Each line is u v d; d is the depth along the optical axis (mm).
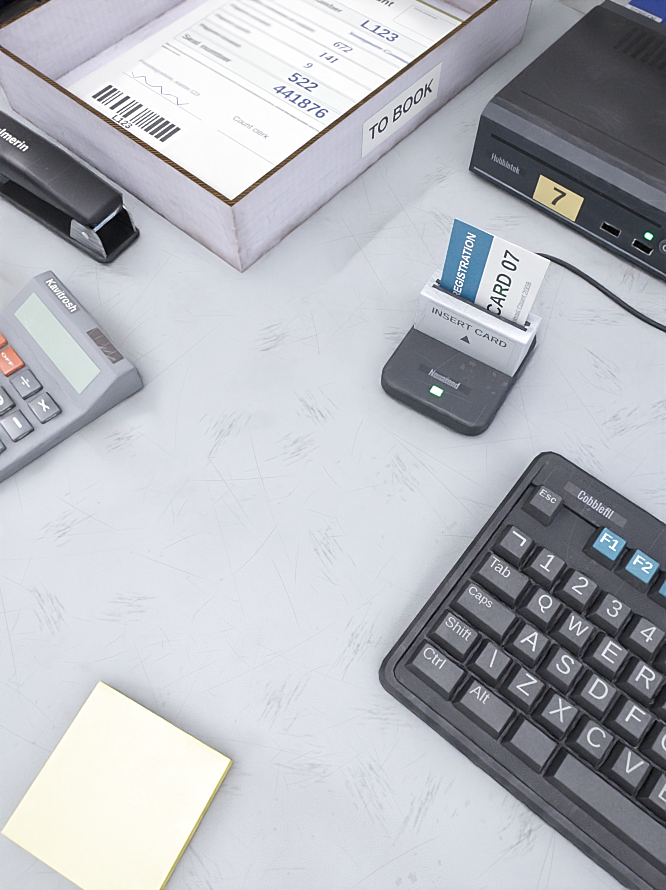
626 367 445
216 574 382
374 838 325
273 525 395
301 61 568
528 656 342
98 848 313
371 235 493
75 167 457
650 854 307
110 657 362
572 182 465
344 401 432
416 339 434
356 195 511
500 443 420
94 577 381
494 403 413
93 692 344
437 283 411
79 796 323
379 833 326
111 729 336
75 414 413
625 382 439
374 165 525
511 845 324
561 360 447
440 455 416
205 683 357
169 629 369
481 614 351
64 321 429
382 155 528
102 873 309
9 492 404
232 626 370
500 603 353
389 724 348
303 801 332
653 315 463
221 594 377
